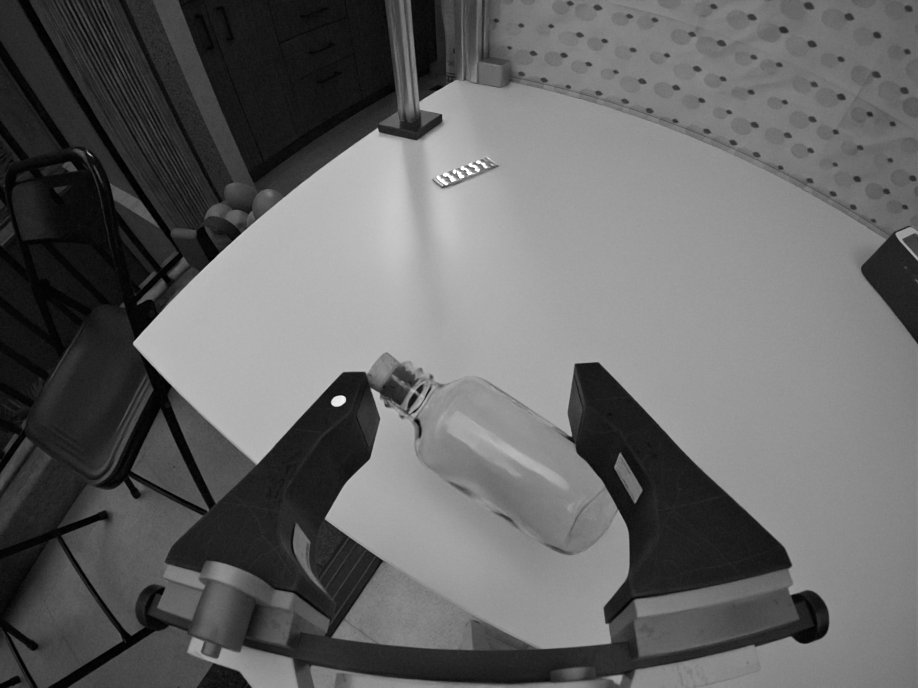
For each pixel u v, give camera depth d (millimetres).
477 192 352
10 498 653
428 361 256
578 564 187
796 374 241
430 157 389
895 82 219
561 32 414
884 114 250
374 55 1711
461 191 353
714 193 362
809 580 164
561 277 293
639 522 92
